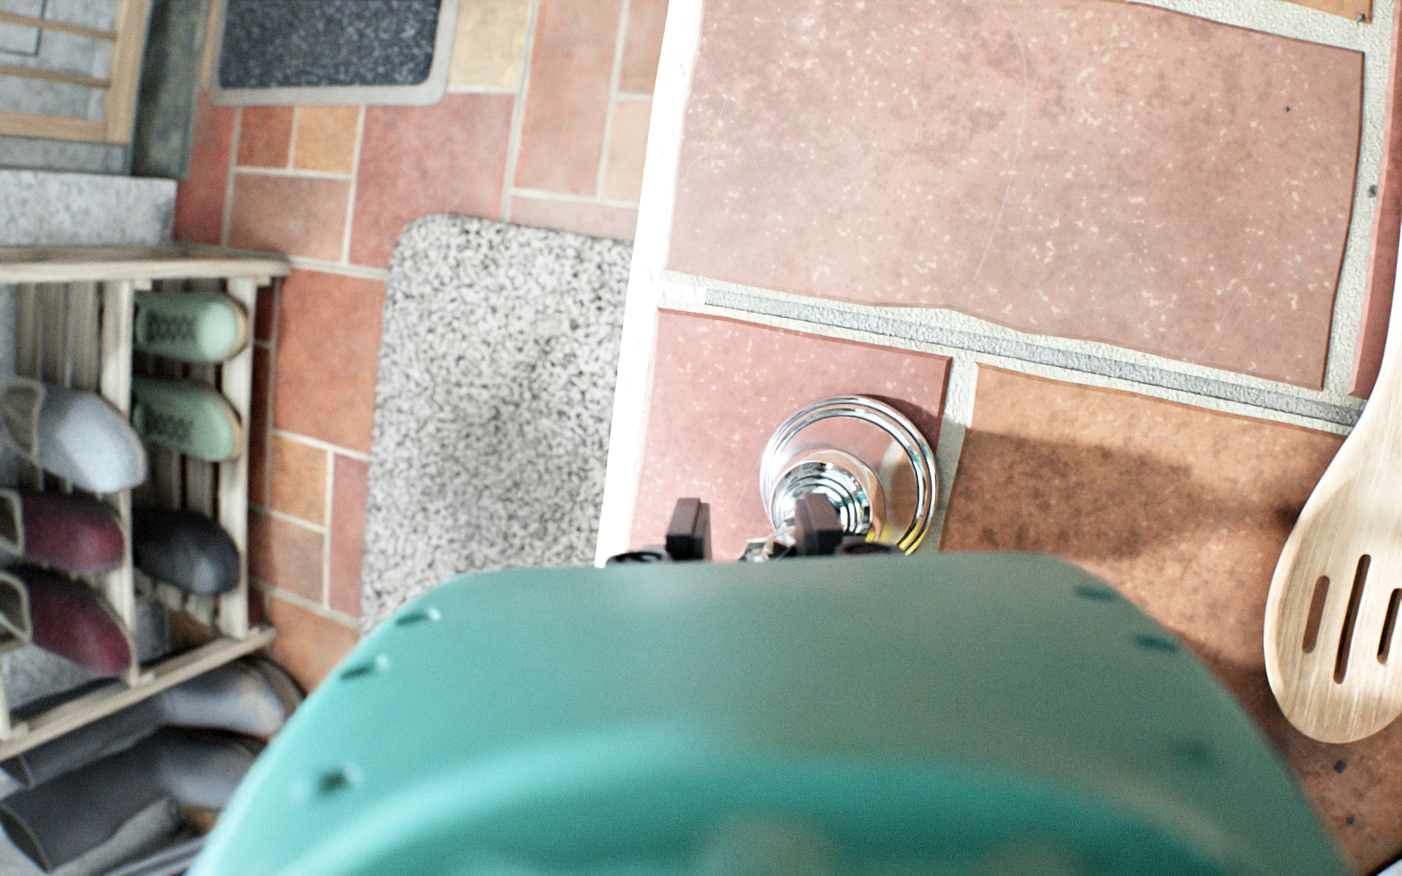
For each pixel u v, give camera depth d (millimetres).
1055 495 275
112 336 915
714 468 311
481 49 1009
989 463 281
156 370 1237
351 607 1173
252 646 1182
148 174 1210
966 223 274
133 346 1084
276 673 1218
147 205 1162
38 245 982
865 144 281
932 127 274
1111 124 256
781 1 283
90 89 1149
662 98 302
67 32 1003
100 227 1094
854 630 94
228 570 1103
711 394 308
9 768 965
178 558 1087
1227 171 246
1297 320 245
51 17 1054
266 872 55
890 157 279
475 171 1030
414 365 1079
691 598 109
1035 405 274
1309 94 235
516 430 1044
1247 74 240
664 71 301
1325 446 246
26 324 977
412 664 93
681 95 300
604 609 107
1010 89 264
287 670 1233
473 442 1066
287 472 1181
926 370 284
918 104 274
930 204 277
